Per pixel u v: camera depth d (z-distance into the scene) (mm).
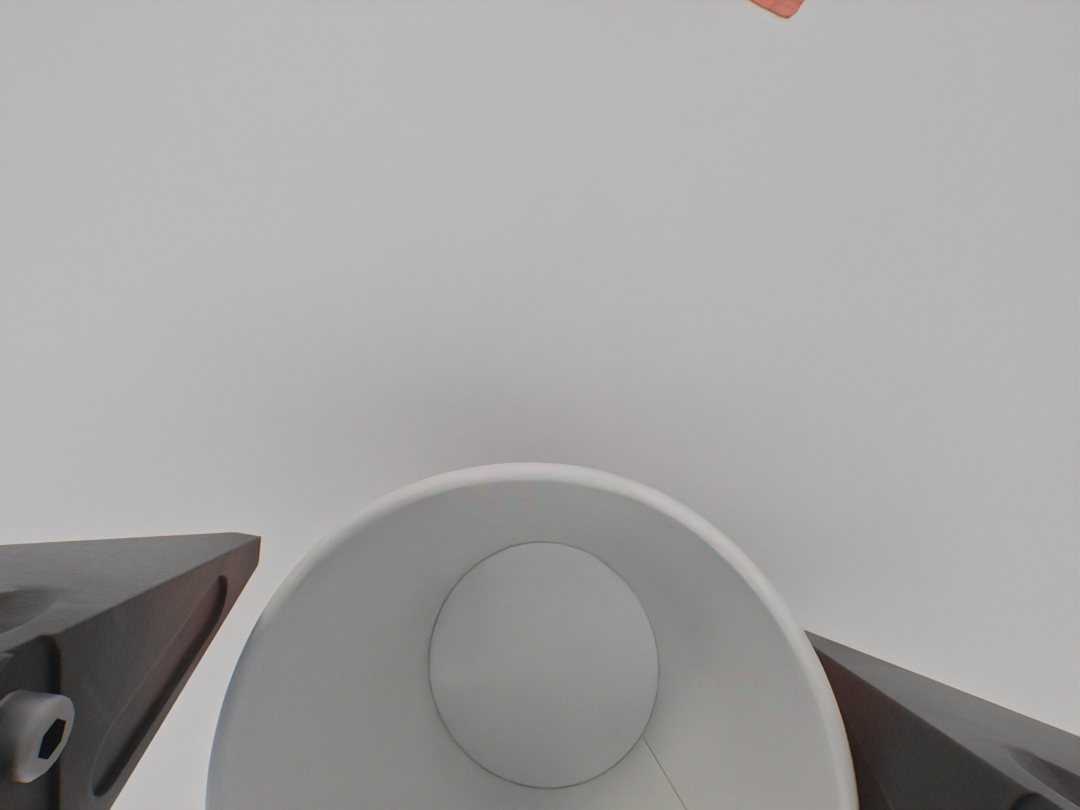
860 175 197
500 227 196
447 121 202
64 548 81
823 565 177
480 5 209
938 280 191
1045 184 196
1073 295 190
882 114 201
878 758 83
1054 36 204
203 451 185
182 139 202
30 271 195
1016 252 192
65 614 61
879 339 188
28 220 198
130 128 203
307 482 183
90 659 62
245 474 183
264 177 199
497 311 191
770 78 203
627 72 204
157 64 207
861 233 194
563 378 187
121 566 78
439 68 205
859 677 90
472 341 189
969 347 187
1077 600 175
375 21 209
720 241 194
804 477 181
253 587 178
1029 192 195
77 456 185
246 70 206
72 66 207
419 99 204
